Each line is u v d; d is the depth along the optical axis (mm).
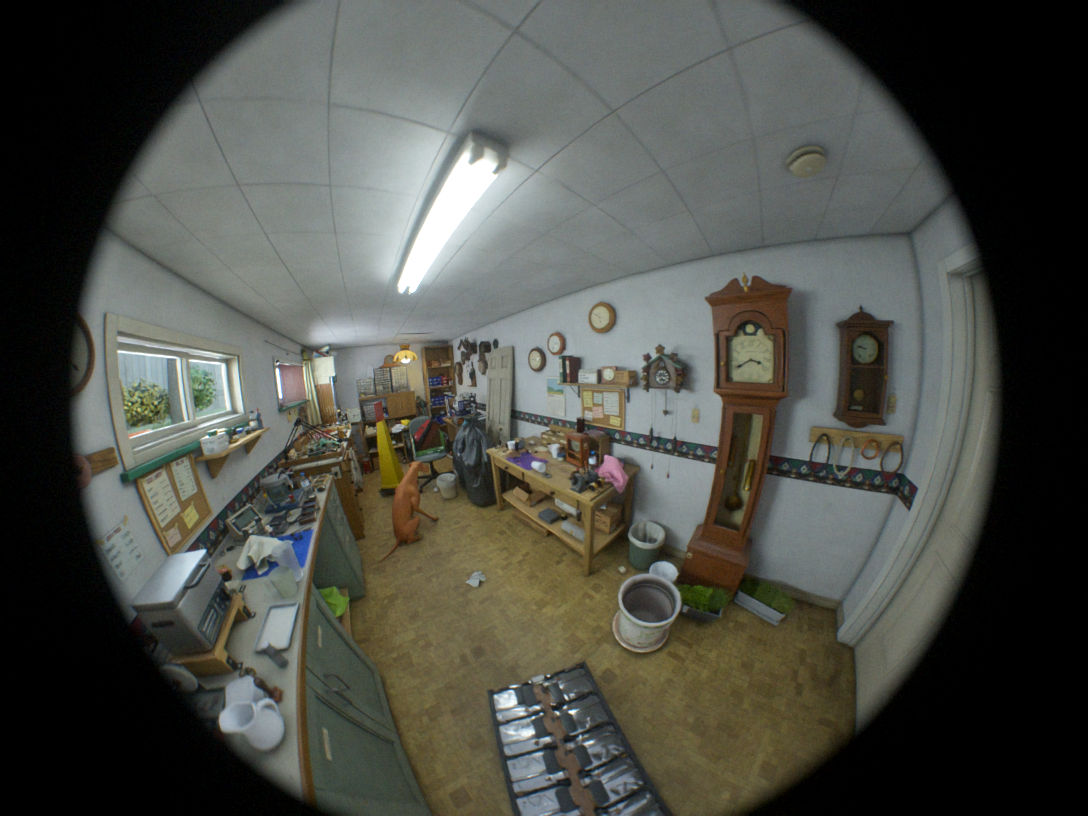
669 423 1525
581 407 2152
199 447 507
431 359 4581
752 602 835
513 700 585
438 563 1652
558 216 846
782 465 938
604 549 1610
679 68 183
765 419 877
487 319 2994
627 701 576
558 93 294
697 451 1376
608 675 737
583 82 262
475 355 3781
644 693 596
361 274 1096
